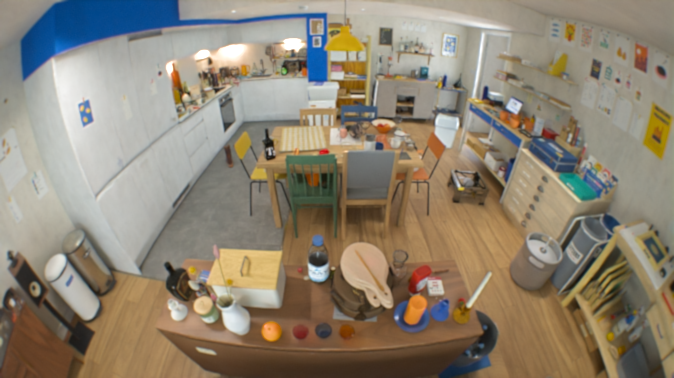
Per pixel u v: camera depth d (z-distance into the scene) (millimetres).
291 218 2646
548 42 2236
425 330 898
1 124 597
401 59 4650
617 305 1190
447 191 3055
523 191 2311
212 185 3149
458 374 1298
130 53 1634
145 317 1552
